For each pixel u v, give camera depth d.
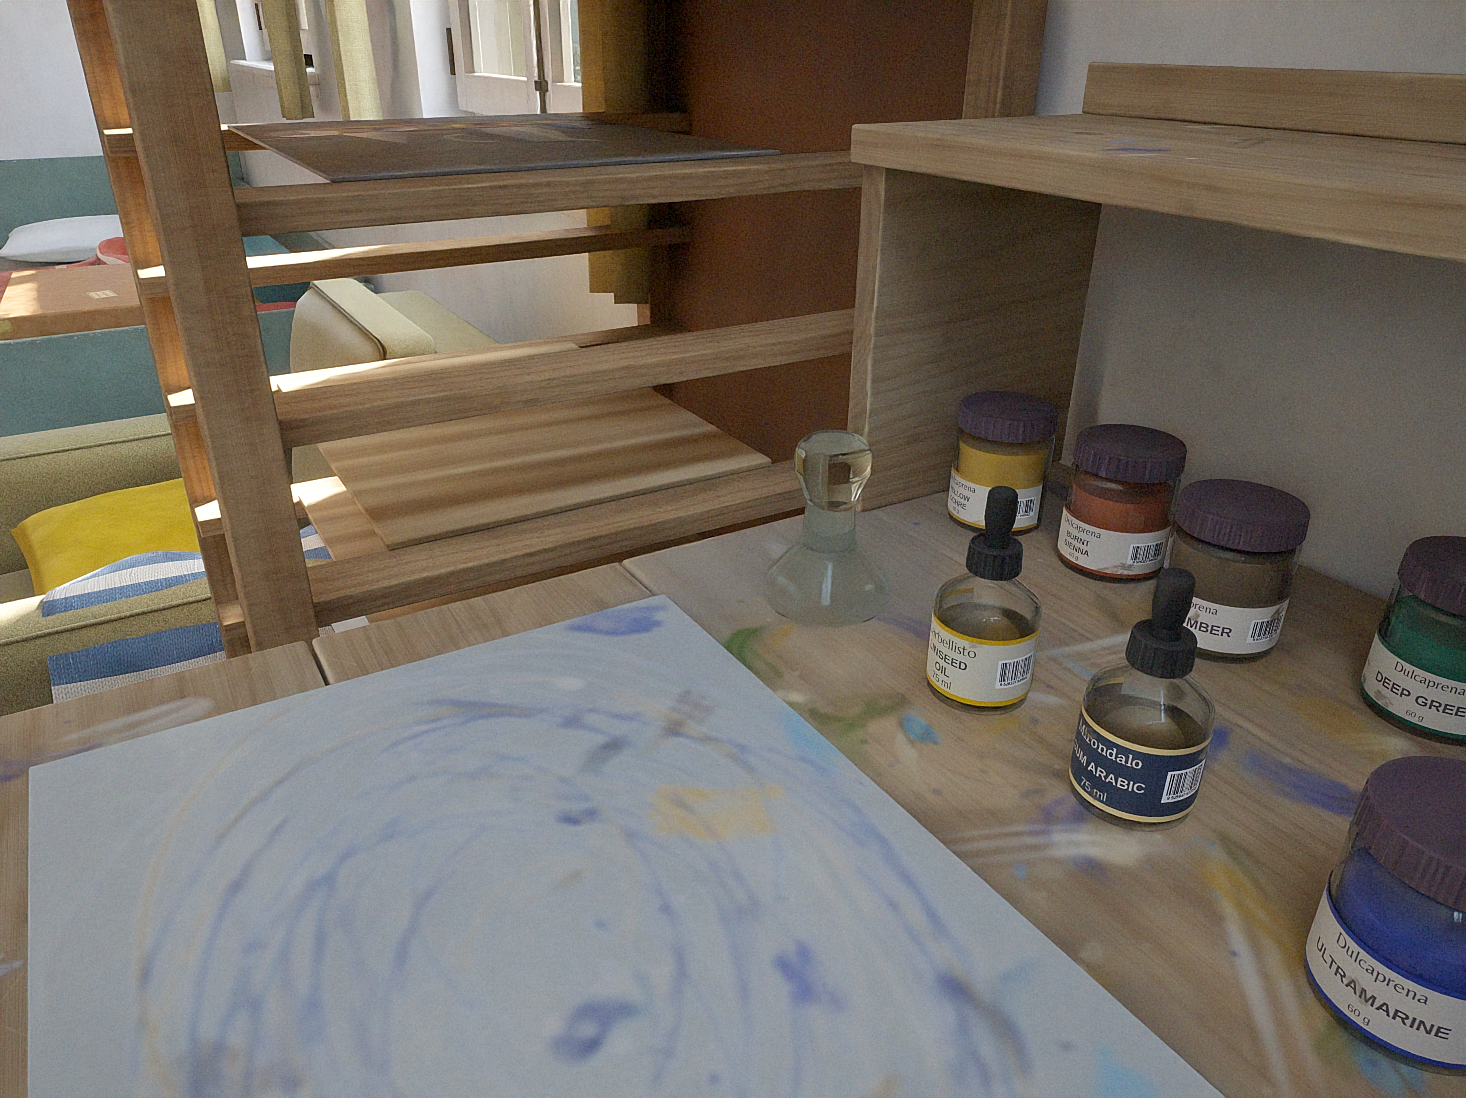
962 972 0.343
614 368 0.667
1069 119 0.626
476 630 0.549
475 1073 0.309
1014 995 0.335
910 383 0.660
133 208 0.917
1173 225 0.673
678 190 0.642
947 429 0.693
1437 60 0.525
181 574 1.232
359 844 0.396
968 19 0.739
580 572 0.608
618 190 0.623
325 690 0.487
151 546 1.449
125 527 1.482
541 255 1.070
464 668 0.505
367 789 0.424
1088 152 0.458
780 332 0.742
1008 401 0.649
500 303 1.846
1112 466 0.569
